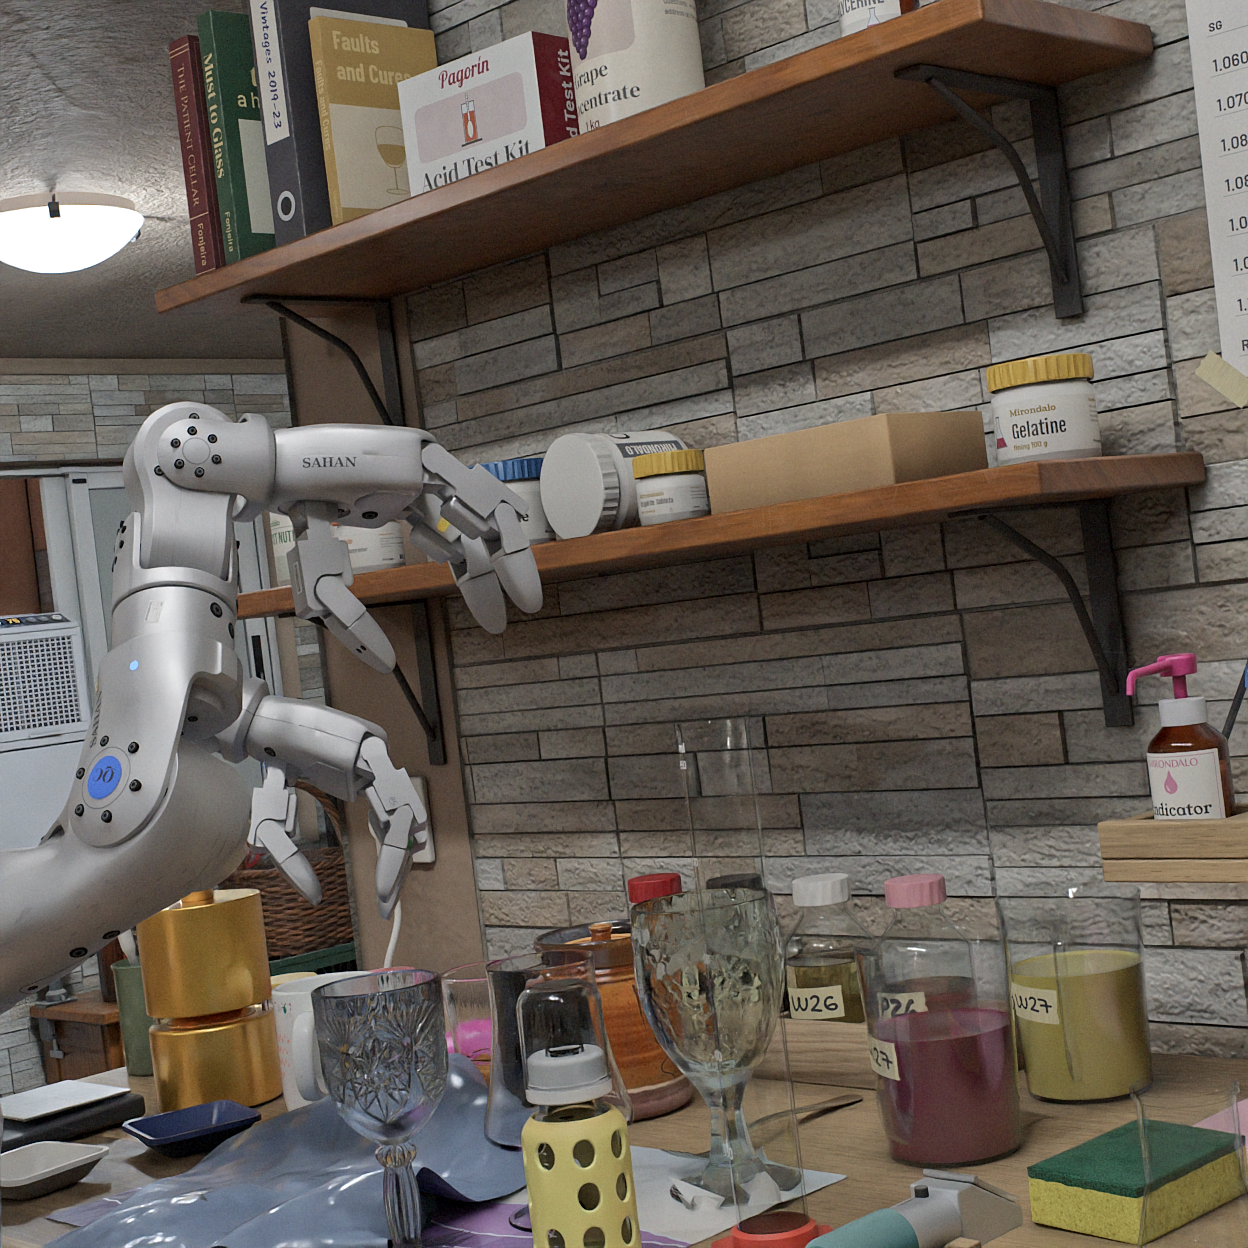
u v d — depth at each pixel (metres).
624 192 1.627
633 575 1.792
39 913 0.939
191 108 1.897
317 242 1.738
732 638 1.717
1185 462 1.371
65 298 4.119
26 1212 1.381
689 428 1.730
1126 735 1.458
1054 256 1.442
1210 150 1.367
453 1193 1.219
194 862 0.937
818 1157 1.278
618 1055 1.419
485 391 1.915
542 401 1.858
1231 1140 1.096
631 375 1.775
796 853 1.687
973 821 1.560
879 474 1.387
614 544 1.515
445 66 1.716
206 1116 1.554
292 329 2.107
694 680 1.752
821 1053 1.463
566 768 1.870
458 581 1.129
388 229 1.671
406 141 1.753
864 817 1.634
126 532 1.015
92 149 3.039
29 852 0.956
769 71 1.374
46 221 3.251
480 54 1.688
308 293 1.905
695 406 1.725
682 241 1.720
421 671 1.996
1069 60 1.377
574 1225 1.086
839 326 1.610
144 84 2.723
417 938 2.043
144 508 1.013
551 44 1.666
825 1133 1.333
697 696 1.754
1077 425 1.353
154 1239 1.243
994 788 1.540
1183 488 1.410
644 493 1.551
